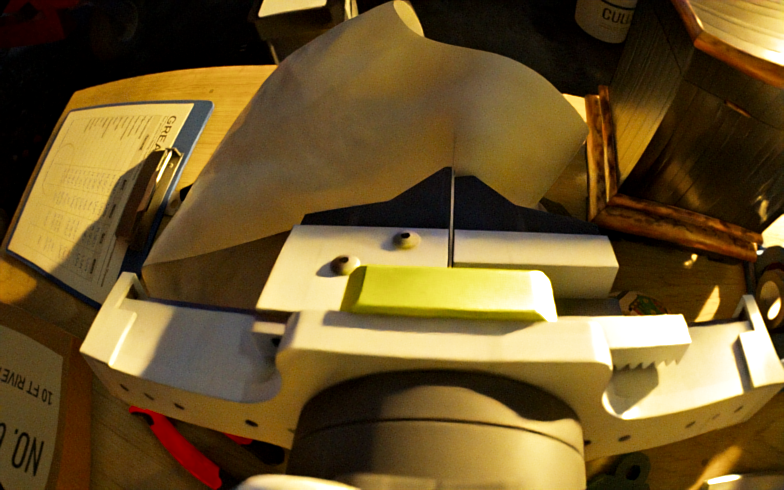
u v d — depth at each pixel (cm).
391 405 5.9
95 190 36.1
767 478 20.6
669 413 7.0
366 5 174.1
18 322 27.2
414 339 6.5
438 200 12.2
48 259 33.6
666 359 7.6
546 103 15.2
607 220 26.4
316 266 9.3
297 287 8.9
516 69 15.1
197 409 8.6
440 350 6.3
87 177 37.0
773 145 14.9
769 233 29.9
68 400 24.5
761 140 15.1
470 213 11.2
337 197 20.0
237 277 28.7
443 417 5.6
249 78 39.9
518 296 6.8
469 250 9.6
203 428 27.5
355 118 18.9
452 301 6.8
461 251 9.5
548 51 157.2
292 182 20.4
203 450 26.9
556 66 153.8
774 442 22.4
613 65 153.9
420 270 7.3
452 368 6.3
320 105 20.0
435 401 5.9
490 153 14.7
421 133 17.7
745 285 28.4
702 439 24.0
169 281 29.4
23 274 33.8
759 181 18.1
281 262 9.5
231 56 168.3
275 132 21.5
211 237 23.4
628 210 26.1
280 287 8.9
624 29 150.7
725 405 7.0
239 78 40.0
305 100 20.6
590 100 30.1
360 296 6.9
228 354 8.9
